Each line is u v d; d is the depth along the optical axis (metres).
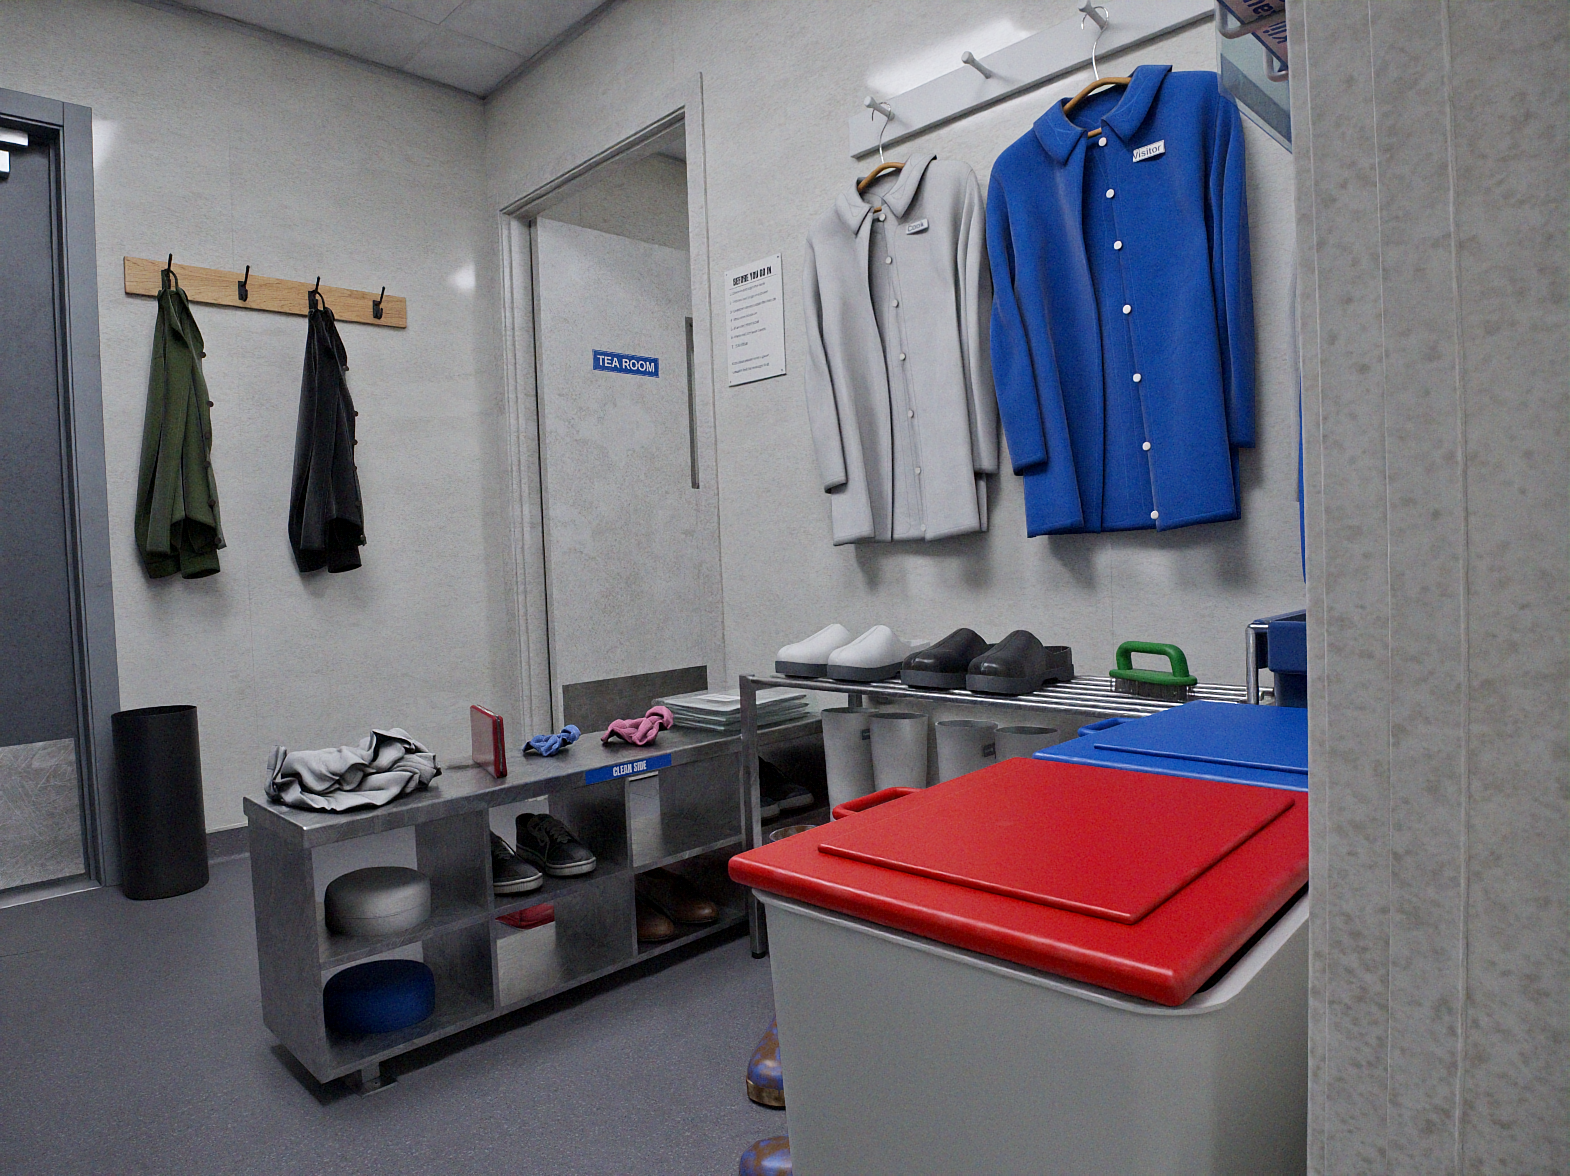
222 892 2.492
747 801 1.973
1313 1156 0.416
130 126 2.596
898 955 0.609
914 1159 0.616
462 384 3.301
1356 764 0.390
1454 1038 0.359
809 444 2.327
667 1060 1.586
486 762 1.769
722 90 2.478
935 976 0.590
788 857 0.695
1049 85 1.828
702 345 2.567
